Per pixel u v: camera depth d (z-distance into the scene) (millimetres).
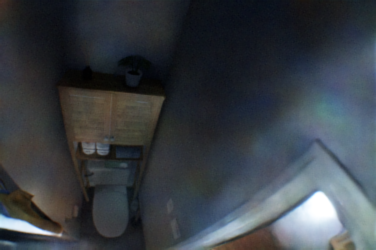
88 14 787
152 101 977
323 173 201
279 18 326
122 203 1417
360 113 163
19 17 377
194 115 726
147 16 892
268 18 359
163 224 968
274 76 345
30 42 492
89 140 1038
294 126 284
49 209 693
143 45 997
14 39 383
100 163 1397
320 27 229
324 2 212
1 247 711
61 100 823
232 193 429
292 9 287
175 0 870
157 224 1100
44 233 911
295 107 287
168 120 1068
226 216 412
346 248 1288
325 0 209
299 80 281
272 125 340
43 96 695
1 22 296
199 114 683
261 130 370
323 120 226
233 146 461
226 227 404
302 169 242
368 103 151
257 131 382
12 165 413
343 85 193
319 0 221
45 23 578
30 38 485
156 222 1130
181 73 927
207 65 655
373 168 129
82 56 924
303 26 266
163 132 1150
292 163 263
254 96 404
